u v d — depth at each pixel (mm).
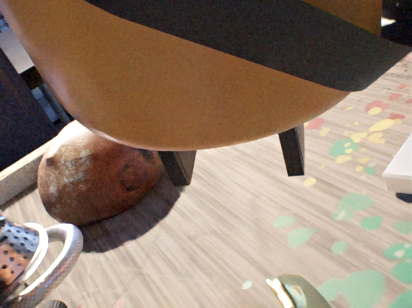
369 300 219
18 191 505
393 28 107
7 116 700
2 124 700
